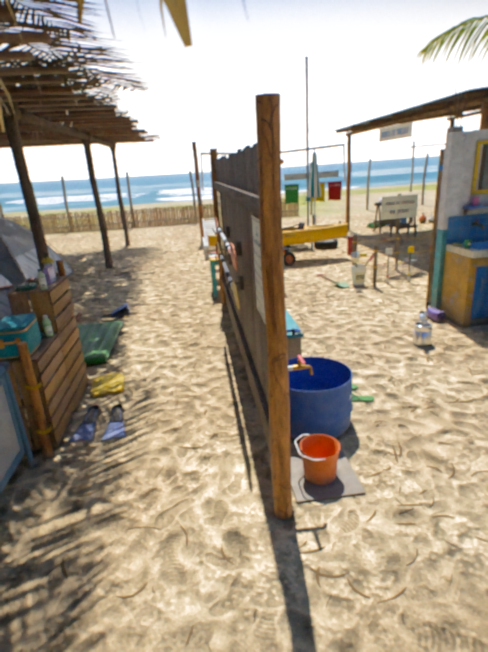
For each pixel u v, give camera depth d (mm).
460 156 4753
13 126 4821
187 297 6769
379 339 4720
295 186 11438
